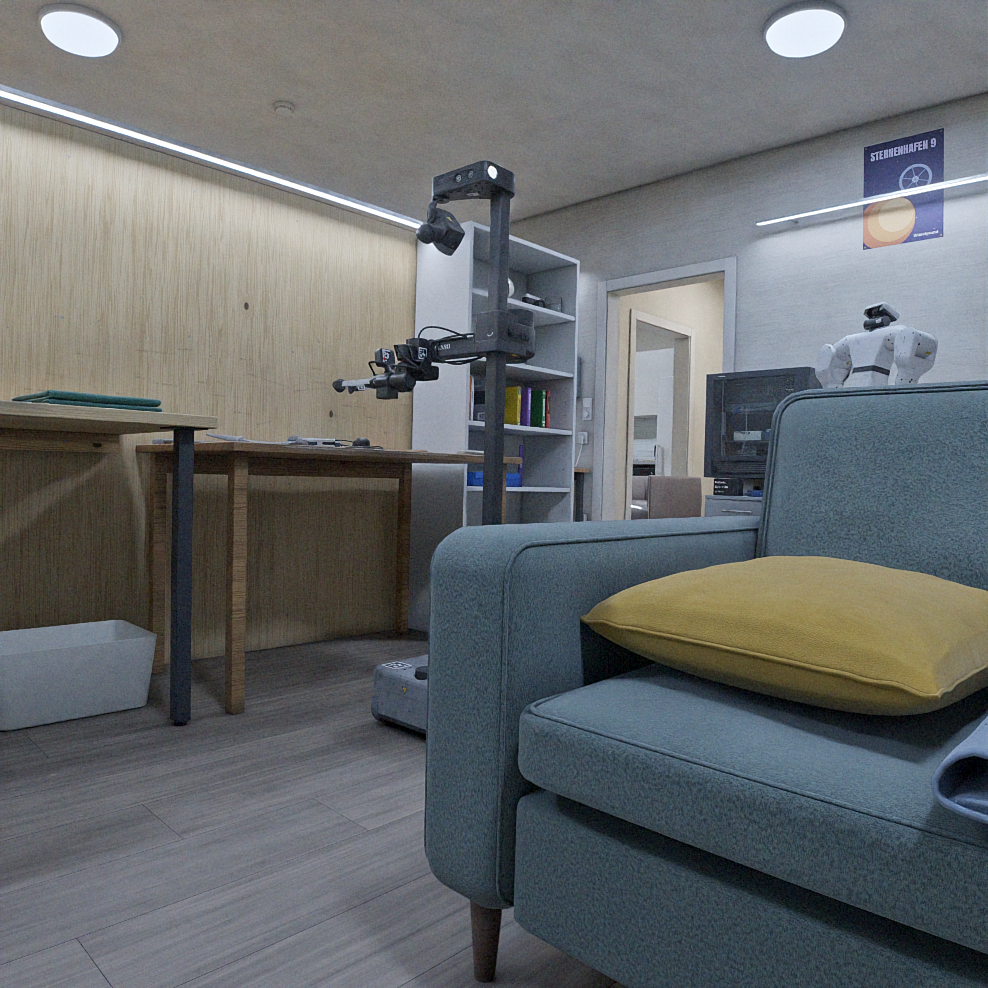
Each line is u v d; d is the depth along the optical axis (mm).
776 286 4561
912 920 540
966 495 1042
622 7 3224
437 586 923
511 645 867
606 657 982
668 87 3893
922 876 536
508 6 3244
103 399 1818
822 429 1198
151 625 2396
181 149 2380
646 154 4727
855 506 1135
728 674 800
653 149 4650
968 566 1015
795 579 830
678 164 4860
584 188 5327
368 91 4023
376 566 3161
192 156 2527
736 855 639
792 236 4490
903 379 3008
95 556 2354
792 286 4492
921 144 3980
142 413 1770
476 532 922
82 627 2188
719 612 809
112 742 1778
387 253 3148
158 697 2152
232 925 1067
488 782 869
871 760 646
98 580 2362
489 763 869
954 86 3722
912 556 1067
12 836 1292
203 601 2618
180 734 1854
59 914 1068
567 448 3562
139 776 1585
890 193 3969
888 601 737
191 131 4528
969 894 514
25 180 2166
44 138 2197
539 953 1027
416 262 3262
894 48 3424
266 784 1574
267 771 1644
